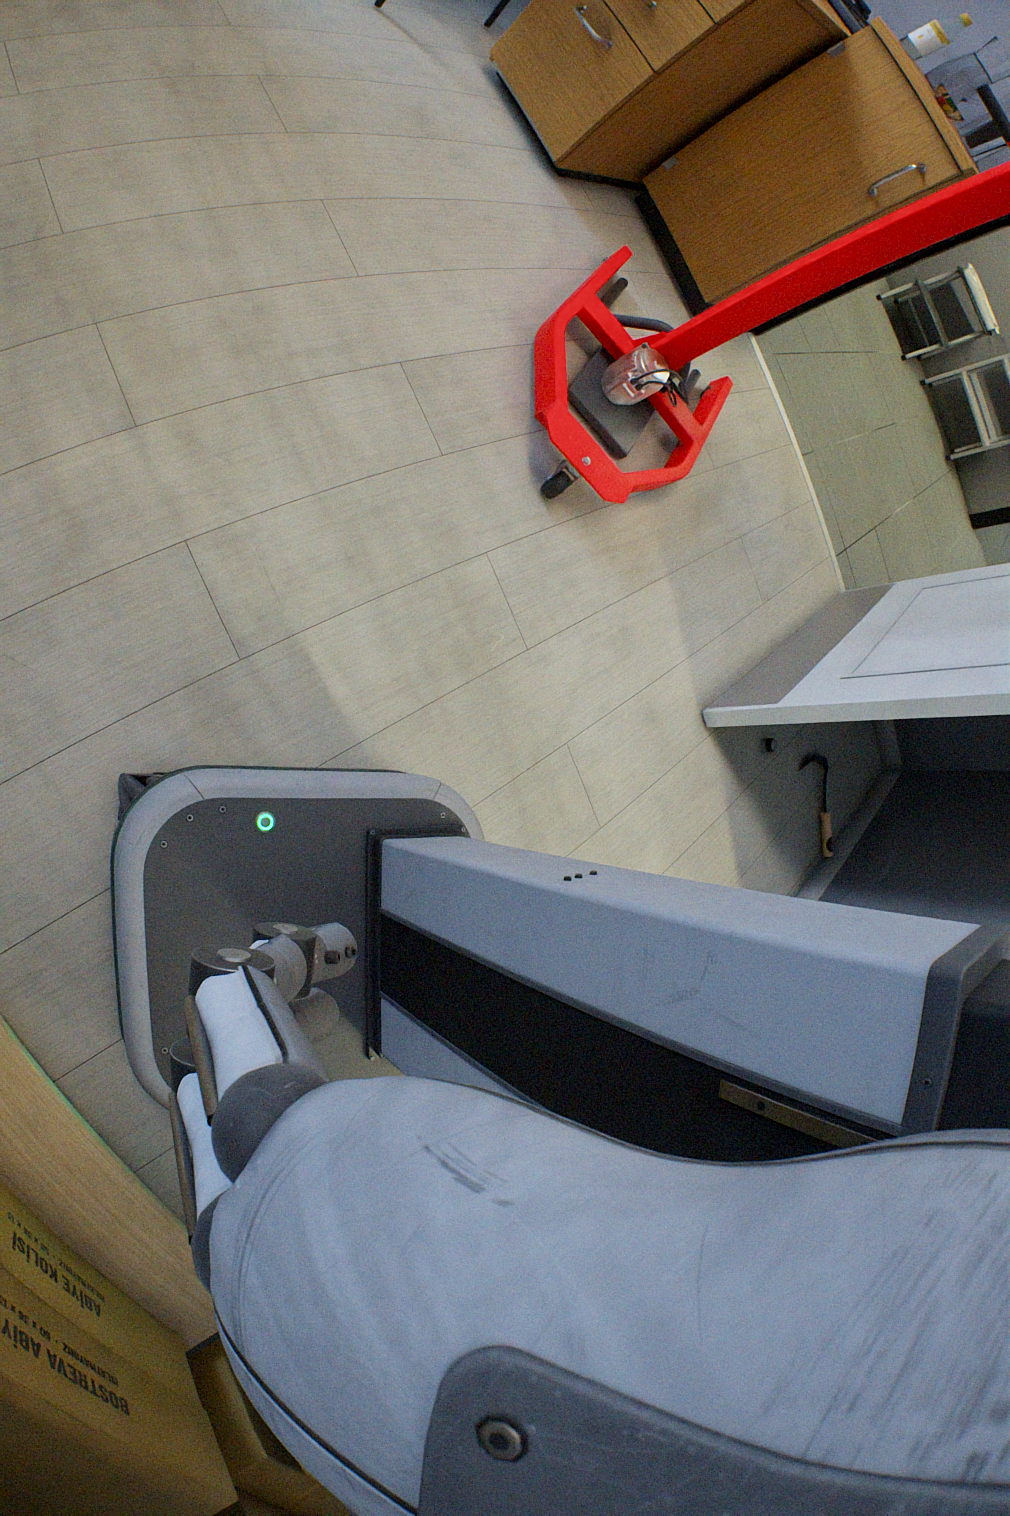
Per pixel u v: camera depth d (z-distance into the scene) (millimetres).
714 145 1095
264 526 875
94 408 733
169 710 804
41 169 637
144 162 727
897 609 1438
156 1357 500
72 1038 713
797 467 1723
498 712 1094
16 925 685
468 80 1084
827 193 994
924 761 1863
